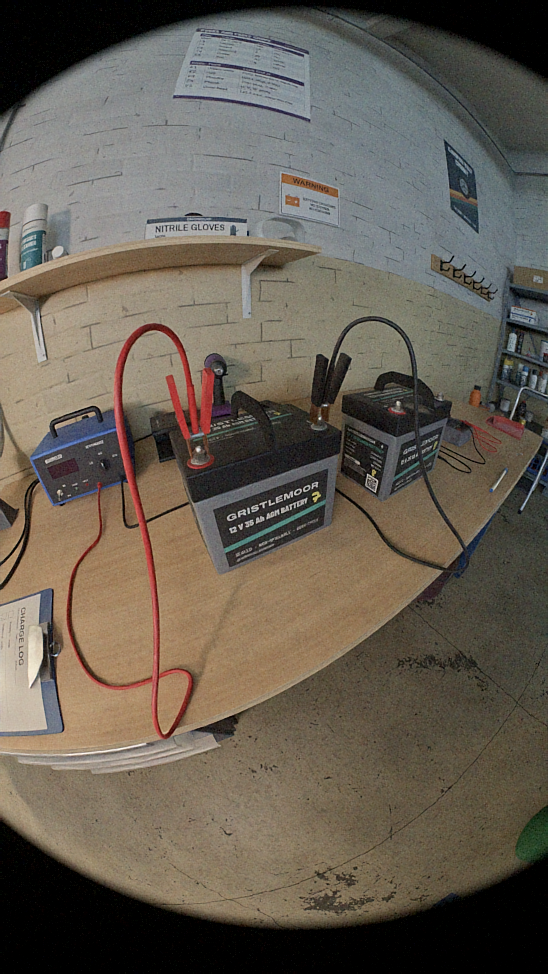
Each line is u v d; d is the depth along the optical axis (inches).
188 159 13.35
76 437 15.71
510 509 64.34
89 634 8.59
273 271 26.71
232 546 12.24
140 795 11.23
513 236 50.36
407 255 34.95
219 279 24.11
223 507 10.88
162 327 5.63
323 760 20.82
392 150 20.94
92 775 10.80
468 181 30.08
